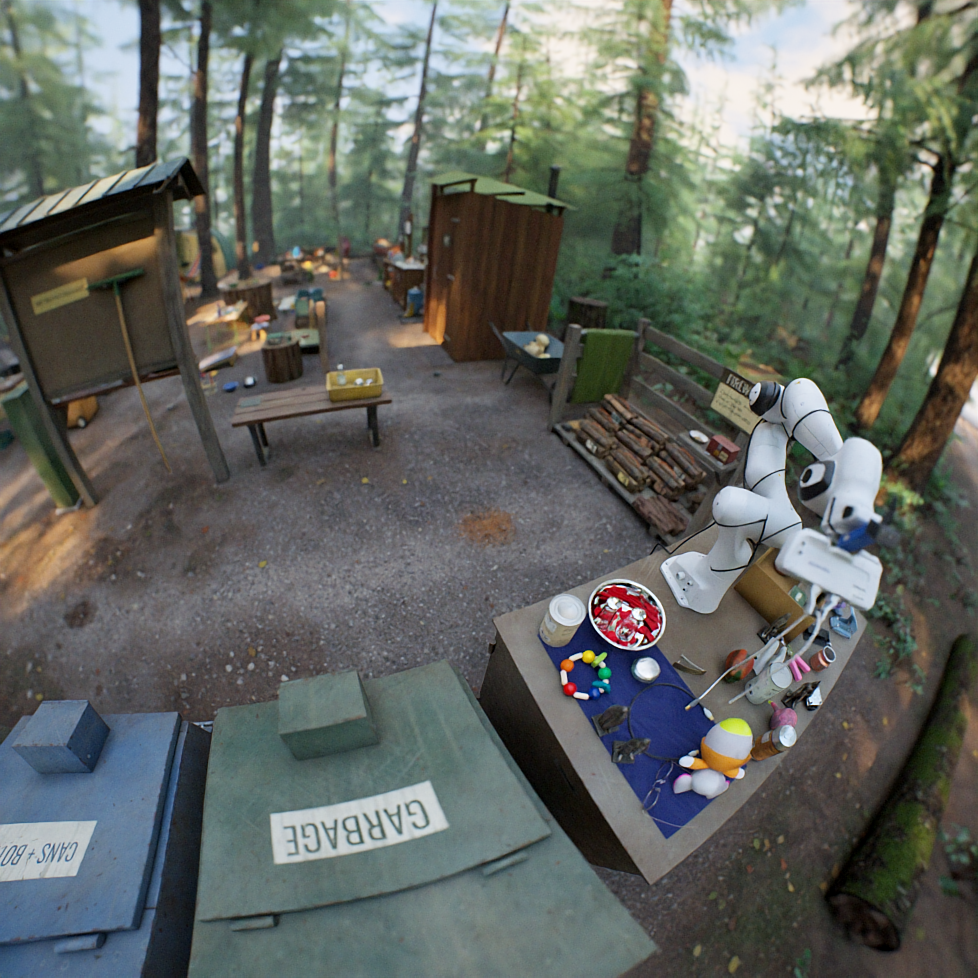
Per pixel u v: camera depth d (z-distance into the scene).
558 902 0.261
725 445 1.687
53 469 1.534
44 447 1.436
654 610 0.855
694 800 0.493
